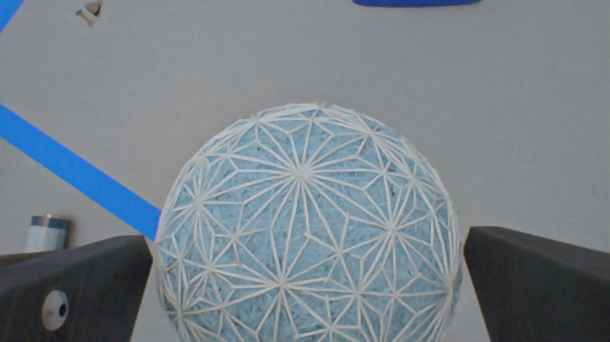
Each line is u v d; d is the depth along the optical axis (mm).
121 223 355
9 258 110
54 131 378
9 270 74
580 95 336
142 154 365
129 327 101
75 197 364
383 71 357
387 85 354
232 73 371
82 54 391
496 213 325
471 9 360
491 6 359
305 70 365
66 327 75
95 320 85
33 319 67
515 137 335
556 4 353
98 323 87
